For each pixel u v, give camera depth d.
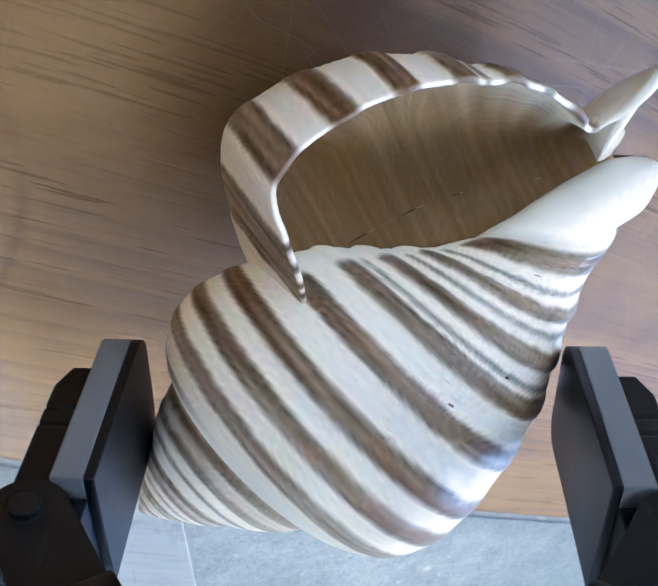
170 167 0.173
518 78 0.131
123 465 0.143
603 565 0.132
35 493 0.119
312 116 0.129
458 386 0.138
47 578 0.109
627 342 0.251
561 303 0.154
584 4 0.175
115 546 0.137
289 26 0.161
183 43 0.157
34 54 0.151
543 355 0.150
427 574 1.774
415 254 0.150
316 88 0.132
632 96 0.138
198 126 0.169
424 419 0.135
